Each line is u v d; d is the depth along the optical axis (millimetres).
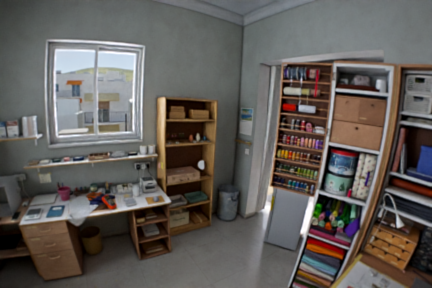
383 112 1010
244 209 3091
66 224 1499
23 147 1609
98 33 1768
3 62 1309
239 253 2274
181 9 2174
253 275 1916
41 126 1681
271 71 2693
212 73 2640
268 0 2042
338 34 1568
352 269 1047
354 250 1205
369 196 1122
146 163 2397
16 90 1454
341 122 1206
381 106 1013
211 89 2692
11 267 1434
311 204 3599
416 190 970
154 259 2067
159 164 2401
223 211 2976
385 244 1076
